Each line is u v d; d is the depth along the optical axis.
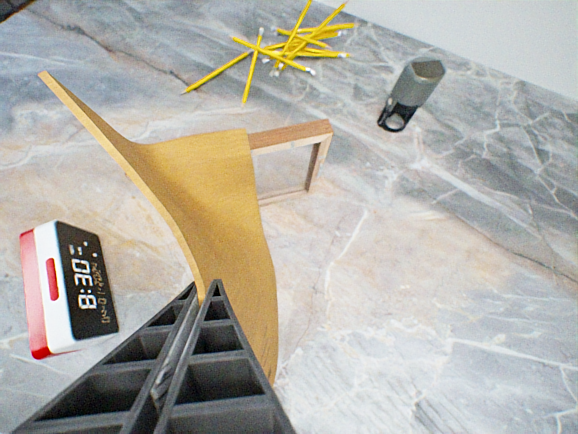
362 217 0.396
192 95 0.481
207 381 0.076
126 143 0.159
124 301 0.343
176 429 0.060
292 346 0.327
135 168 0.106
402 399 0.309
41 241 0.286
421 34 0.540
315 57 0.525
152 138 0.443
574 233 0.393
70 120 0.453
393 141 0.451
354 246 0.378
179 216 0.116
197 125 0.455
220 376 0.075
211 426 0.061
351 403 0.306
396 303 0.350
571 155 0.447
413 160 0.437
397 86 0.383
